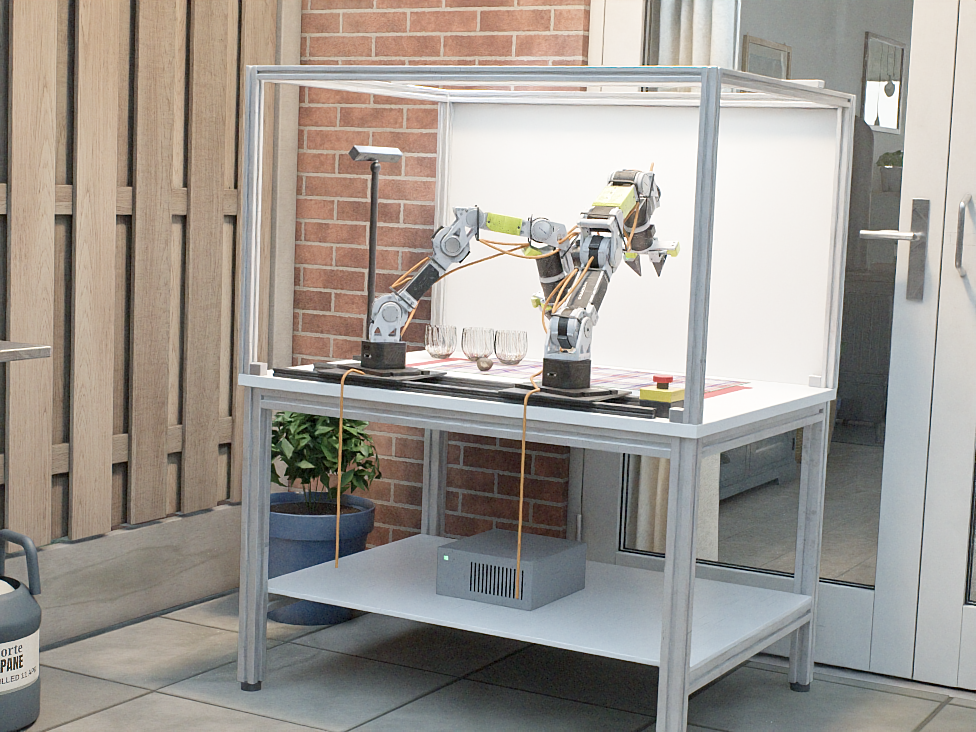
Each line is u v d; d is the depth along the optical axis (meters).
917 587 4.098
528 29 4.455
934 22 3.974
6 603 3.472
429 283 3.668
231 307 4.716
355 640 4.315
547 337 3.474
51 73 3.985
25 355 2.813
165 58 4.332
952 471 4.034
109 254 4.214
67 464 4.171
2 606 3.463
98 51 4.116
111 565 4.334
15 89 3.890
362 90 4.056
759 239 4.040
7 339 3.951
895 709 3.912
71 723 3.589
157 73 4.310
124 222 4.302
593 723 3.724
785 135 3.989
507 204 4.371
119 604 4.374
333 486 4.872
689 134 4.108
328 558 4.400
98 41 4.113
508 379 3.881
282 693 3.848
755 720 3.792
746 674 4.148
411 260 4.685
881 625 4.148
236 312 4.694
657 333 4.190
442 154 4.429
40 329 4.028
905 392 4.075
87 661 4.041
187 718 3.649
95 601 4.293
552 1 4.415
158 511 4.466
